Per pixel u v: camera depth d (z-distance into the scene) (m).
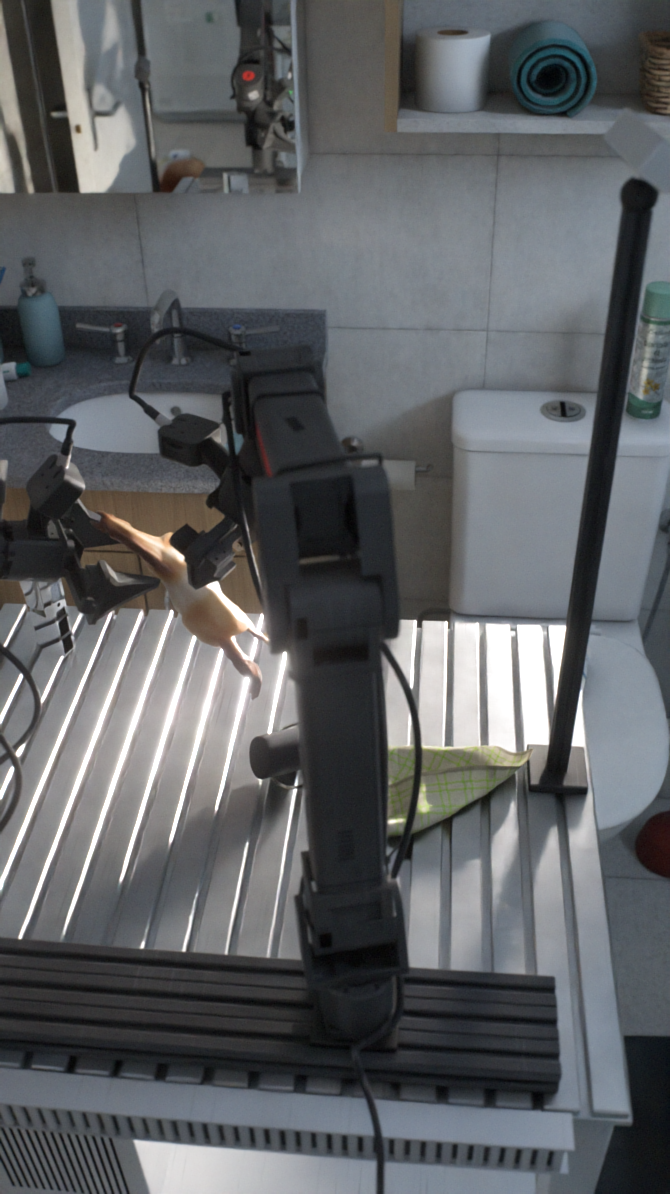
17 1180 1.333
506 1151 0.839
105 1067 0.885
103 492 1.643
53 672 1.278
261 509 0.674
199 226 1.826
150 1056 0.880
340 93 1.675
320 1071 0.869
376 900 0.801
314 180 1.761
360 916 0.809
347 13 1.604
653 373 1.772
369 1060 0.854
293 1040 0.874
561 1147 0.827
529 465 1.836
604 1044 0.891
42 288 1.837
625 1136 1.638
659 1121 1.655
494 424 1.832
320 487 0.688
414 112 1.548
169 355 1.933
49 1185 1.332
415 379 1.961
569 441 1.797
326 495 0.693
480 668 1.286
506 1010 0.885
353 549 0.717
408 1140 0.846
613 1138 1.637
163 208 1.813
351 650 0.730
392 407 1.999
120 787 1.147
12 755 0.845
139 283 1.899
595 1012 0.914
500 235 1.786
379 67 1.647
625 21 1.562
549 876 1.029
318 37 1.629
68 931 1.002
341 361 1.953
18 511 1.680
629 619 2.022
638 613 2.028
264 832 1.080
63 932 0.991
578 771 1.119
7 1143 1.272
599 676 1.840
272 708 1.222
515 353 1.911
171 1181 1.400
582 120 1.498
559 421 1.833
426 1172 1.402
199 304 1.912
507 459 1.833
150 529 1.677
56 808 1.110
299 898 0.827
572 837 1.066
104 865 1.051
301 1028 0.877
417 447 2.045
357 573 0.702
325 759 0.746
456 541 1.959
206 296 1.902
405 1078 0.863
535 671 1.261
